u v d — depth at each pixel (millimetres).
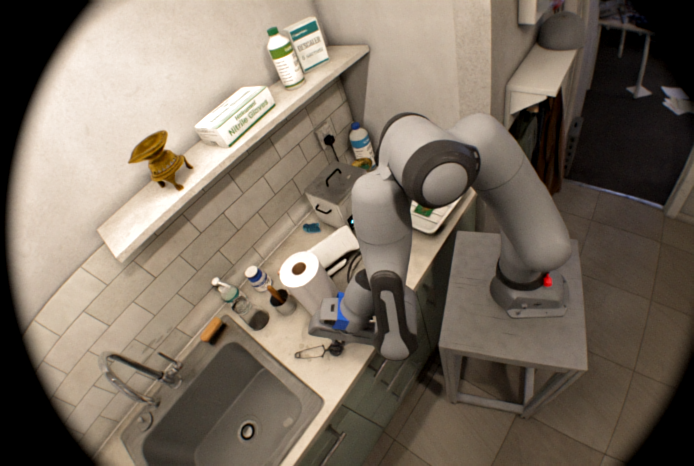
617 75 2914
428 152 419
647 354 1391
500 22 828
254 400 1163
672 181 1965
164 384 1019
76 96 630
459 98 1017
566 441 1284
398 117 532
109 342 868
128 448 888
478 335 853
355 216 542
